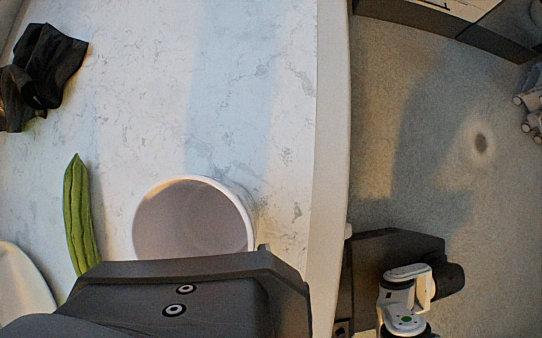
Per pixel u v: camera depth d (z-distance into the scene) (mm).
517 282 1115
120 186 252
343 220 253
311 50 262
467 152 1167
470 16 947
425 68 1195
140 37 263
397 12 1110
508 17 826
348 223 1043
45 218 248
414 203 1149
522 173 1162
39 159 253
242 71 260
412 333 474
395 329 507
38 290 233
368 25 1208
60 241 247
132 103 258
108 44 263
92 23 265
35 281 234
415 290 867
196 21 264
